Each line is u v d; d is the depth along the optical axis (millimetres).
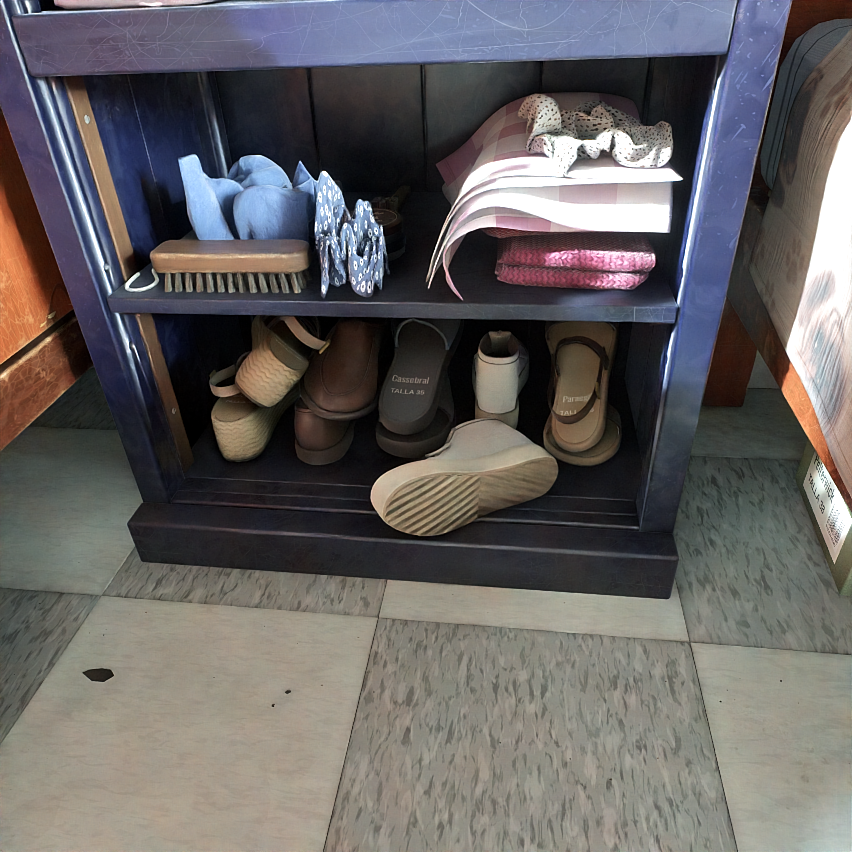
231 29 478
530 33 455
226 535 713
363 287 589
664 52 451
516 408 816
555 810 519
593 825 509
